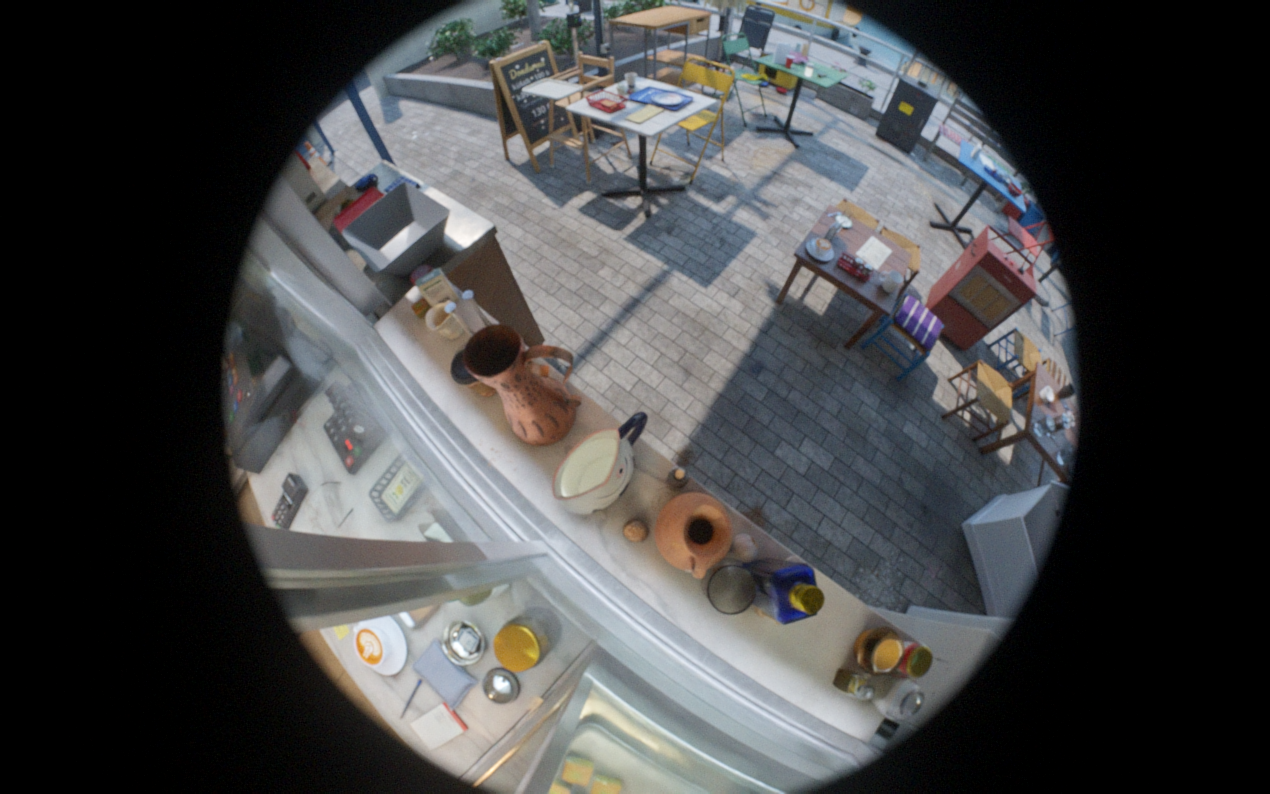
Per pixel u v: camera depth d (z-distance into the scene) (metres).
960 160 1.846
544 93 1.886
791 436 1.754
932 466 1.678
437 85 3.164
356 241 1.002
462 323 0.727
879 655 0.480
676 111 1.766
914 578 1.441
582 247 2.260
